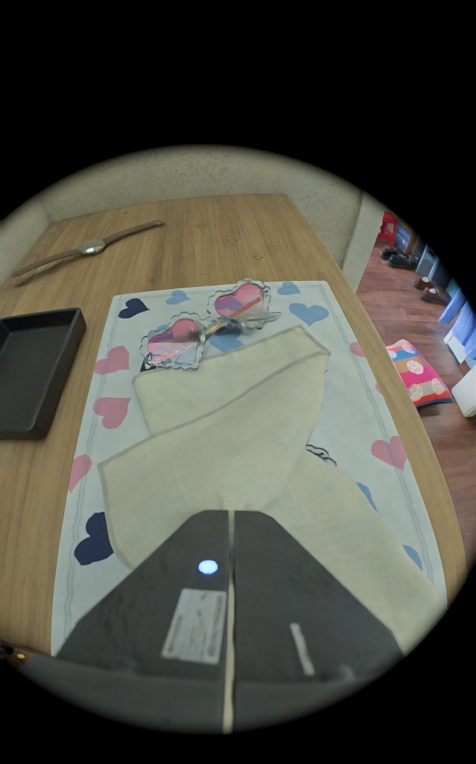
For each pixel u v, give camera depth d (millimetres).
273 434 144
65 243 363
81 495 174
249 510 104
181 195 413
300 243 307
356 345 218
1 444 200
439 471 163
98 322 258
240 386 204
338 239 482
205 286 271
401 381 199
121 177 374
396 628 117
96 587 147
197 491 120
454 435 1108
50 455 191
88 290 289
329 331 228
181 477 133
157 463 159
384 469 167
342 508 136
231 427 166
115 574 150
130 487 154
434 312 1511
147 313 256
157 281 284
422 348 1366
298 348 219
